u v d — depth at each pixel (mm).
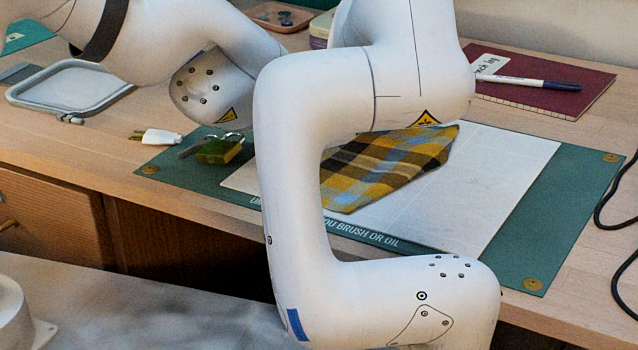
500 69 1229
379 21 715
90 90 1194
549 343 1650
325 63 684
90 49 781
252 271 1491
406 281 688
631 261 874
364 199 948
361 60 687
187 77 859
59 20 756
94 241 1123
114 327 1020
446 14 712
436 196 968
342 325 675
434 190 978
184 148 1062
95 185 1030
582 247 899
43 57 1284
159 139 1062
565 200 966
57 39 1337
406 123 707
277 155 674
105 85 1207
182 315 1036
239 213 950
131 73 813
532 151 1049
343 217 935
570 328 808
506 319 840
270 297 1399
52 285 1084
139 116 1135
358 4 739
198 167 1026
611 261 880
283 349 987
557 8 1270
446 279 691
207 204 965
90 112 1130
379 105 686
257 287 1423
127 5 769
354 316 675
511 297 833
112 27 771
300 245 671
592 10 1248
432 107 695
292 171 671
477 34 1354
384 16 711
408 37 697
